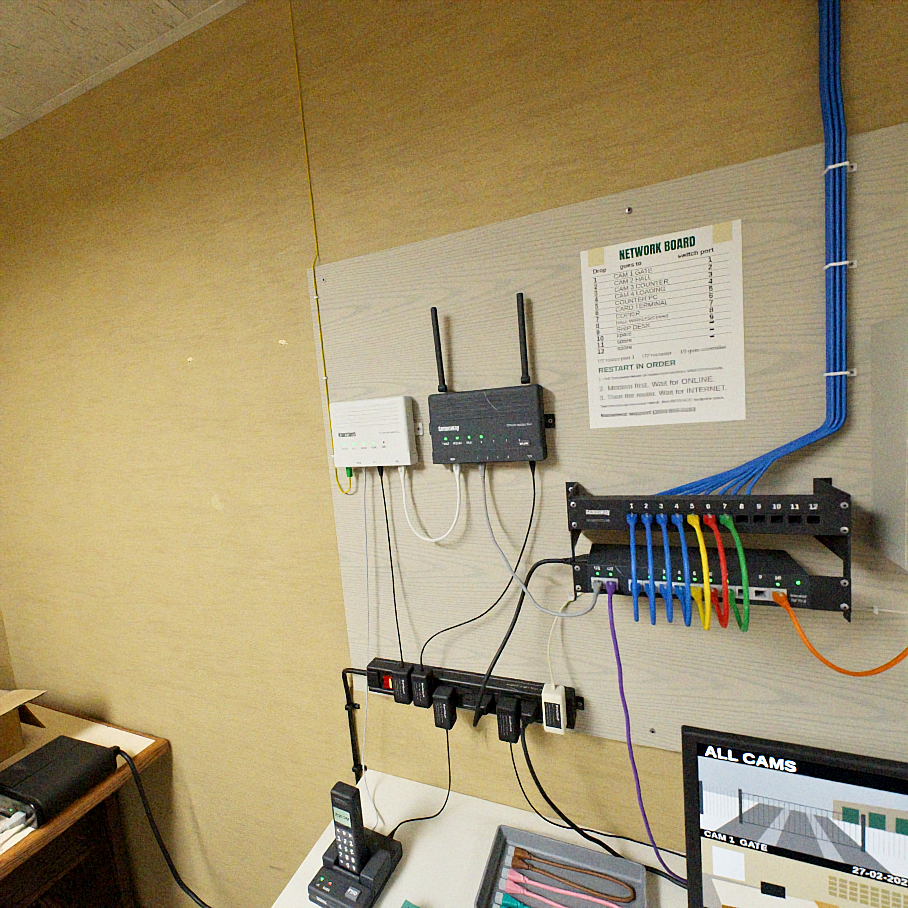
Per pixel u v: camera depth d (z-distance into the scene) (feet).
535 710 2.529
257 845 3.914
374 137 2.720
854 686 2.097
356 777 3.336
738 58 2.026
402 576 2.951
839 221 1.870
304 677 3.468
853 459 1.997
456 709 2.920
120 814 4.662
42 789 3.379
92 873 4.640
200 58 3.128
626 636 2.459
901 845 1.550
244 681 3.724
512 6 2.348
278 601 3.473
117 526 4.103
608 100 2.236
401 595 2.972
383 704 3.215
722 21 2.031
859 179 1.876
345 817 2.440
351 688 3.307
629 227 2.214
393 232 2.749
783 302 2.022
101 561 4.258
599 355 2.332
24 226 4.080
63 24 2.995
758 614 2.209
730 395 2.136
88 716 4.664
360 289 2.811
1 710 3.720
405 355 2.750
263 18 2.905
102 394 3.957
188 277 3.415
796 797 1.653
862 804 1.578
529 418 2.394
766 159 1.983
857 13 1.863
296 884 2.548
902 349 1.706
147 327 3.646
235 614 3.668
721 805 1.754
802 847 1.665
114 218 3.636
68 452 4.244
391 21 2.596
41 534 4.581
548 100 2.338
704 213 2.092
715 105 2.078
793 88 1.968
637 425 2.304
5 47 3.131
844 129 1.829
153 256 3.525
